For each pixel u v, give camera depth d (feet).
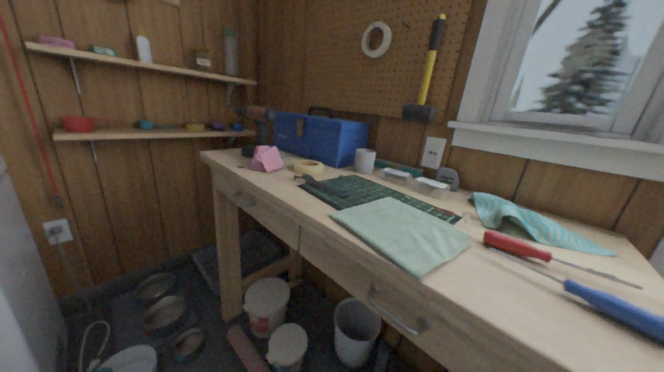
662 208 1.565
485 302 0.912
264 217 2.104
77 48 2.894
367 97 2.957
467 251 1.258
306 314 3.945
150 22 3.335
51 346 2.460
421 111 2.292
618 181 1.679
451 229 1.457
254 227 5.861
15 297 1.948
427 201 1.944
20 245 2.301
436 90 2.370
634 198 1.641
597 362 0.719
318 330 3.686
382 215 1.526
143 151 3.694
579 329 0.834
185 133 3.539
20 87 2.658
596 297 0.912
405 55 2.529
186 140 4.121
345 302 3.554
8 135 2.687
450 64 2.242
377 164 2.868
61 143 3.013
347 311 3.627
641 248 1.657
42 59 2.719
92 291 3.694
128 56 3.261
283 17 3.920
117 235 3.743
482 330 0.852
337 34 3.116
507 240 1.262
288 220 1.826
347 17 2.962
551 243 1.429
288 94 4.181
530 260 1.237
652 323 0.808
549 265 1.210
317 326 3.751
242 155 2.737
